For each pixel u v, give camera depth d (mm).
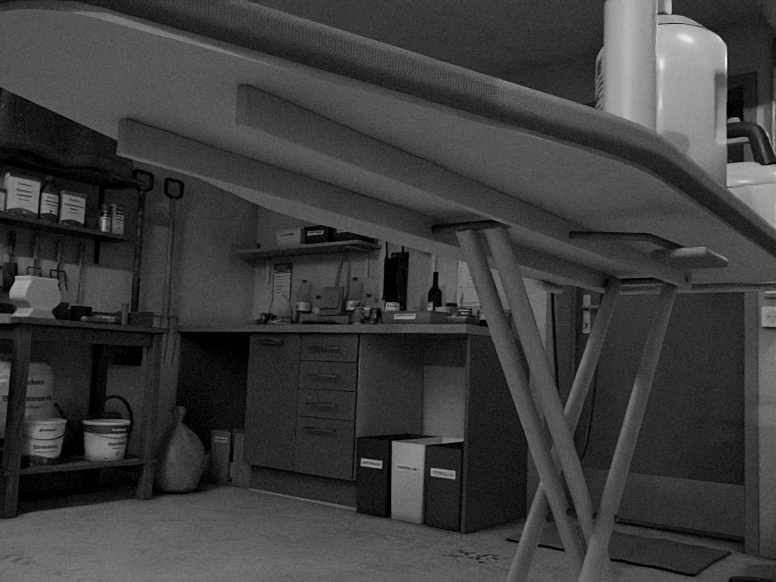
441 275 4212
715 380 3490
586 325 3874
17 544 2810
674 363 3609
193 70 427
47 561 2597
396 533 3265
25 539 2890
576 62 3847
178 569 2565
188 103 483
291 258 4933
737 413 3420
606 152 565
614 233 755
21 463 3382
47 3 360
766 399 3166
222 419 4829
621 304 3793
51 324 3401
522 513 3729
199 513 3516
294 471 3941
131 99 480
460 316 3829
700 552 3117
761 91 3300
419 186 582
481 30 3581
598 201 706
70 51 408
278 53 416
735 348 3452
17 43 400
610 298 1158
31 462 3384
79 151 1252
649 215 757
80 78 447
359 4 3374
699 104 884
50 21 372
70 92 471
